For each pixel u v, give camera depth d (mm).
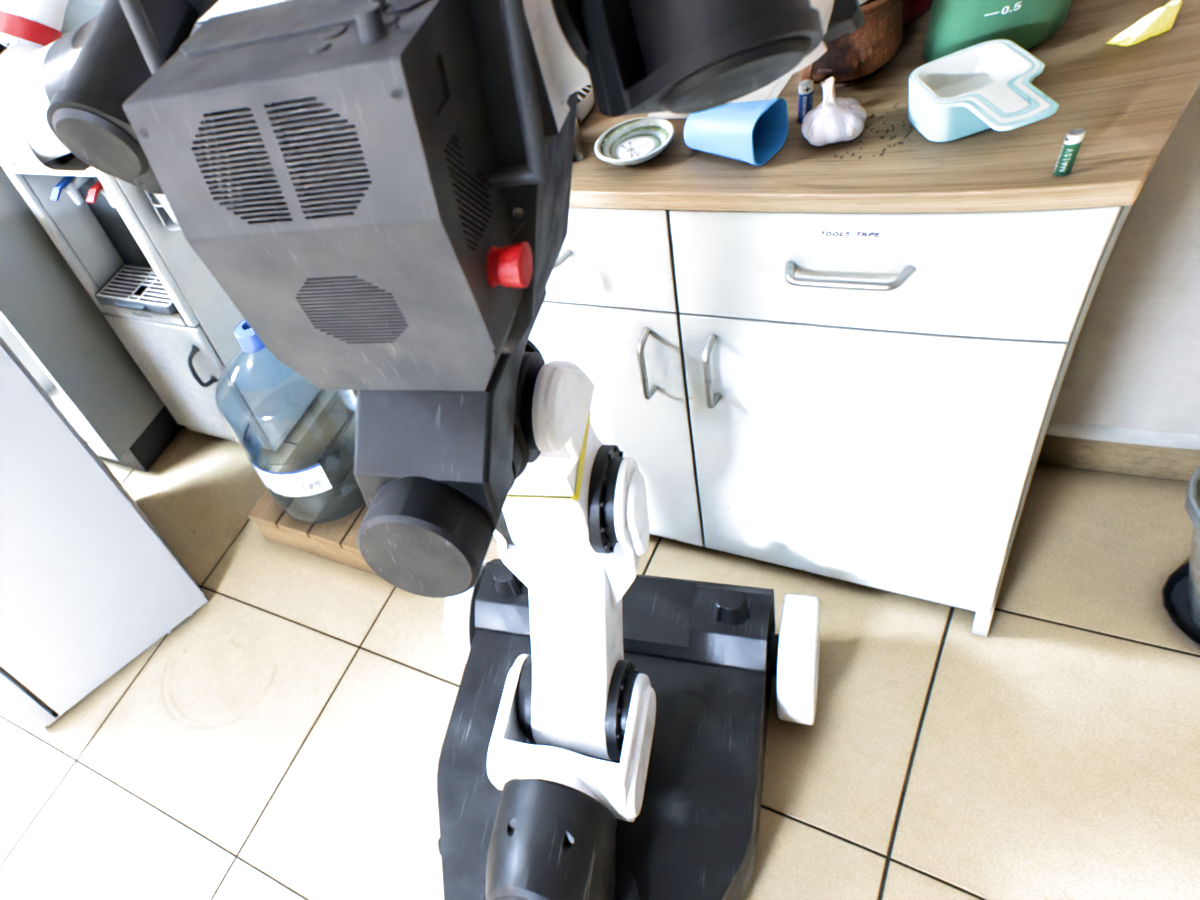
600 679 1296
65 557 1860
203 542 2283
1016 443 1202
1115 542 1574
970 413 1198
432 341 696
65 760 1999
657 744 1419
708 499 1584
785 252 1151
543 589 1297
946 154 1039
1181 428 1552
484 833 1421
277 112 569
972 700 1480
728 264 1205
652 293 1304
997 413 1181
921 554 1430
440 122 569
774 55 554
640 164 1221
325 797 1733
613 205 1218
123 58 754
